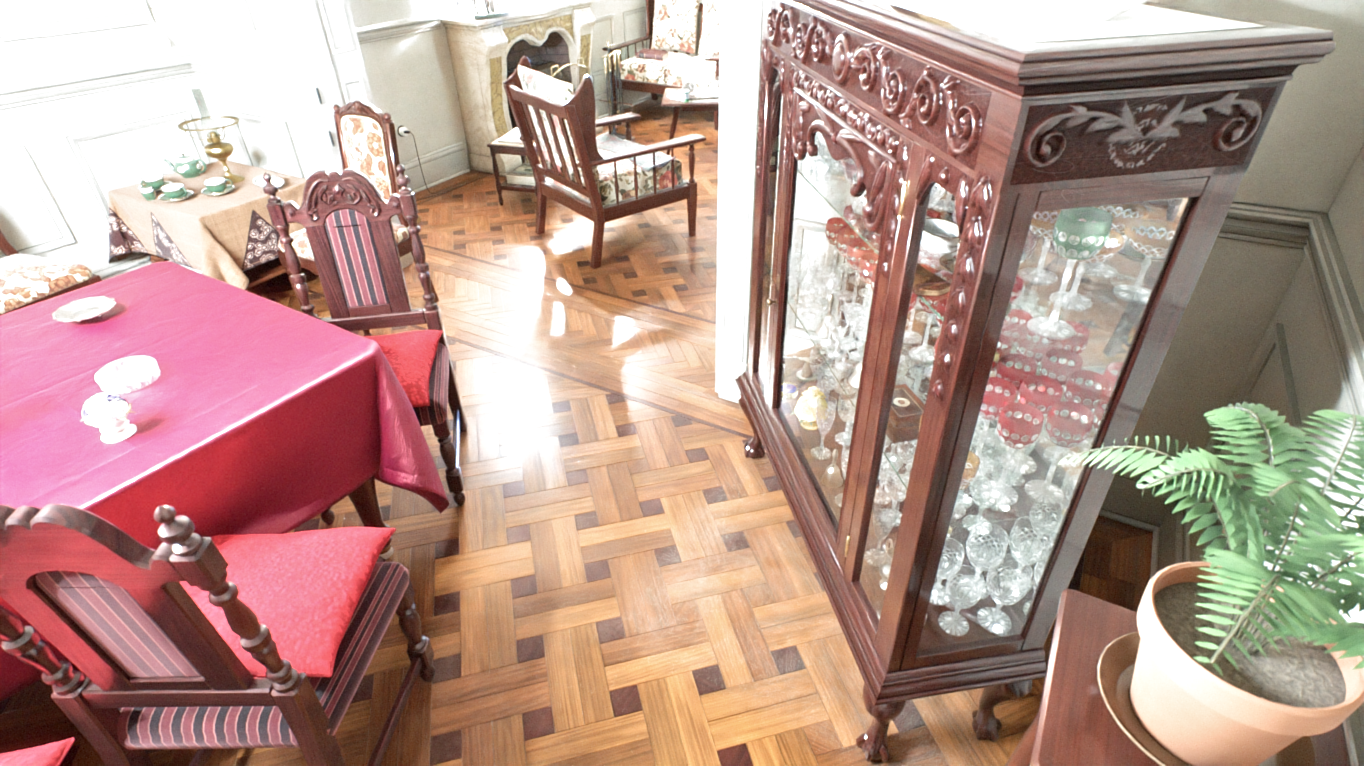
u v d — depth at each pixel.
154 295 2.225
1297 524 0.725
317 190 2.300
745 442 2.822
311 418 1.837
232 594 1.163
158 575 1.109
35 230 3.471
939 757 1.798
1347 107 1.694
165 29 3.700
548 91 3.769
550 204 5.013
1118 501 2.425
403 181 2.328
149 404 1.751
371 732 1.876
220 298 2.203
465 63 5.184
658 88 6.554
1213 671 0.764
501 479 2.667
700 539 2.404
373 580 1.702
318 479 1.915
